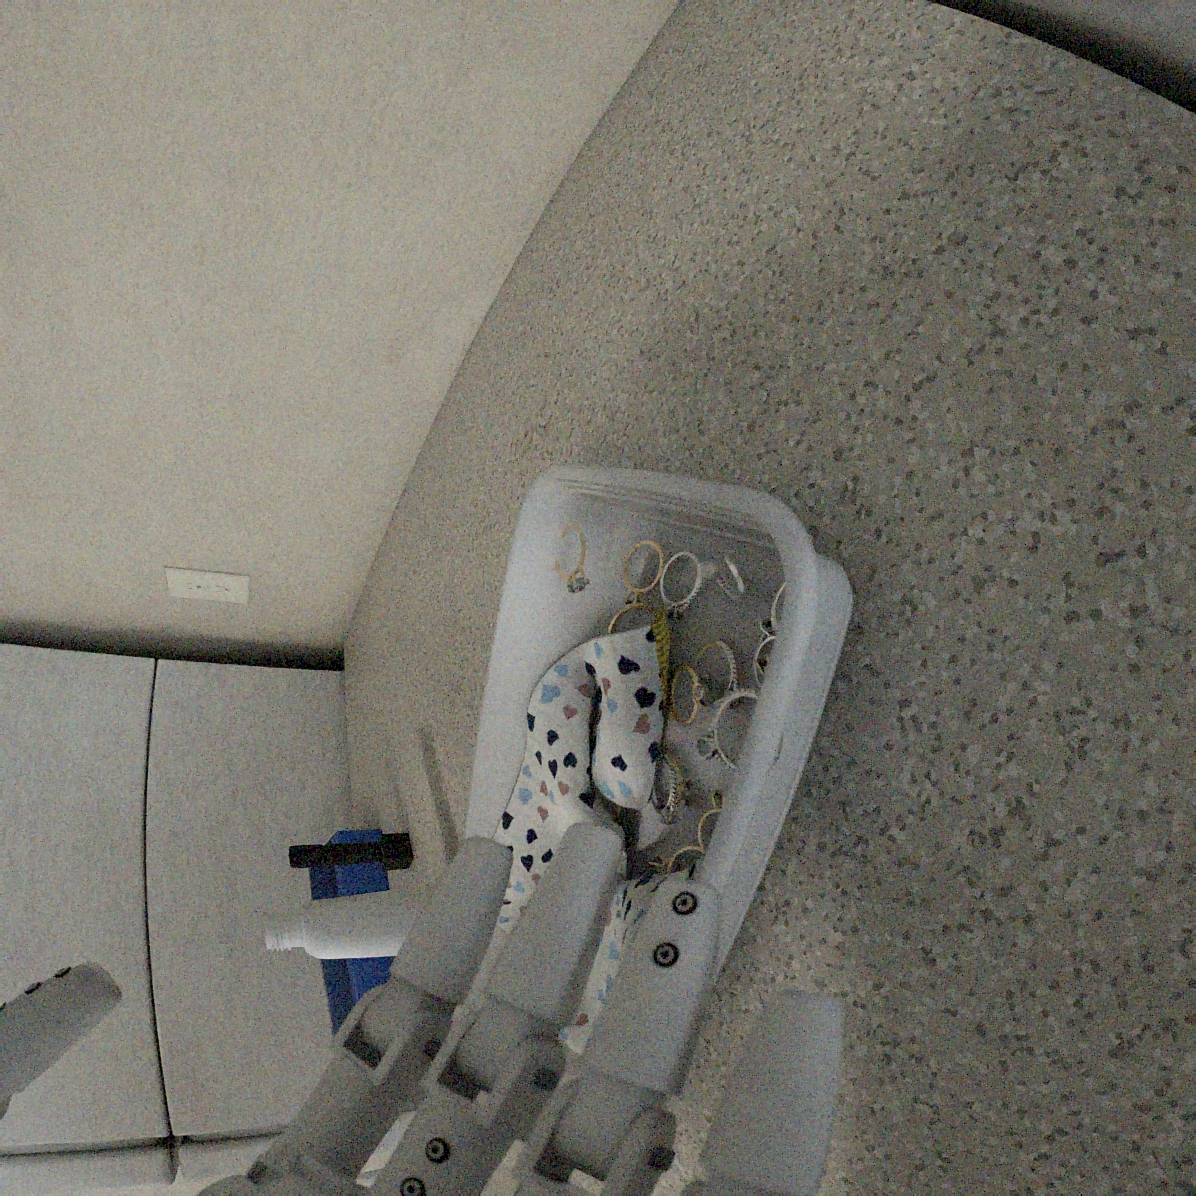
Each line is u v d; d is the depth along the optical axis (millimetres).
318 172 290
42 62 159
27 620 586
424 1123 54
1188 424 73
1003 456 110
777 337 172
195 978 491
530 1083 60
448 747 390
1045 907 88
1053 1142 67
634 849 208
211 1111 409
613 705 186
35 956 391
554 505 289
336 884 538
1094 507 91
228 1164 380
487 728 334
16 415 345
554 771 206
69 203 234
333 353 421
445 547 433
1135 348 82
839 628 146
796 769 152
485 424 388
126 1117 352
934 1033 100
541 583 292
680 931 67
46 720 532
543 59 261
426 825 425
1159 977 64
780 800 155
